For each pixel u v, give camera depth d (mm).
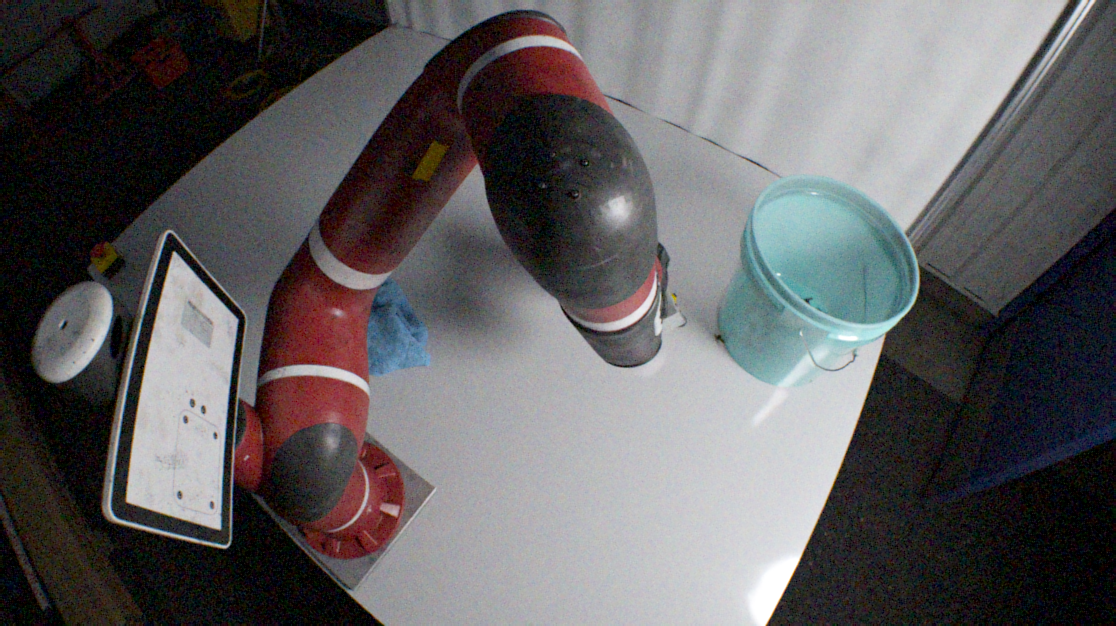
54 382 250
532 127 288
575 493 817
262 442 478
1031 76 603
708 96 1145
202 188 1200
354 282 520
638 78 1234
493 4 1303
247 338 964
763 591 723
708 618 706
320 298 531
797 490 807
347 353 538
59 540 1173
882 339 954
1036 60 592
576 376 923
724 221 1109
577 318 418
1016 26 580
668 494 813
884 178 994
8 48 2407
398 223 464
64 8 2643
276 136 1293
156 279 350
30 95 2761
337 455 490
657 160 1207
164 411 337
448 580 743
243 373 923
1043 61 570
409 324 932
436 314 990
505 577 747
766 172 1195
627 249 301
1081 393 903
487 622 710
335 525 654
